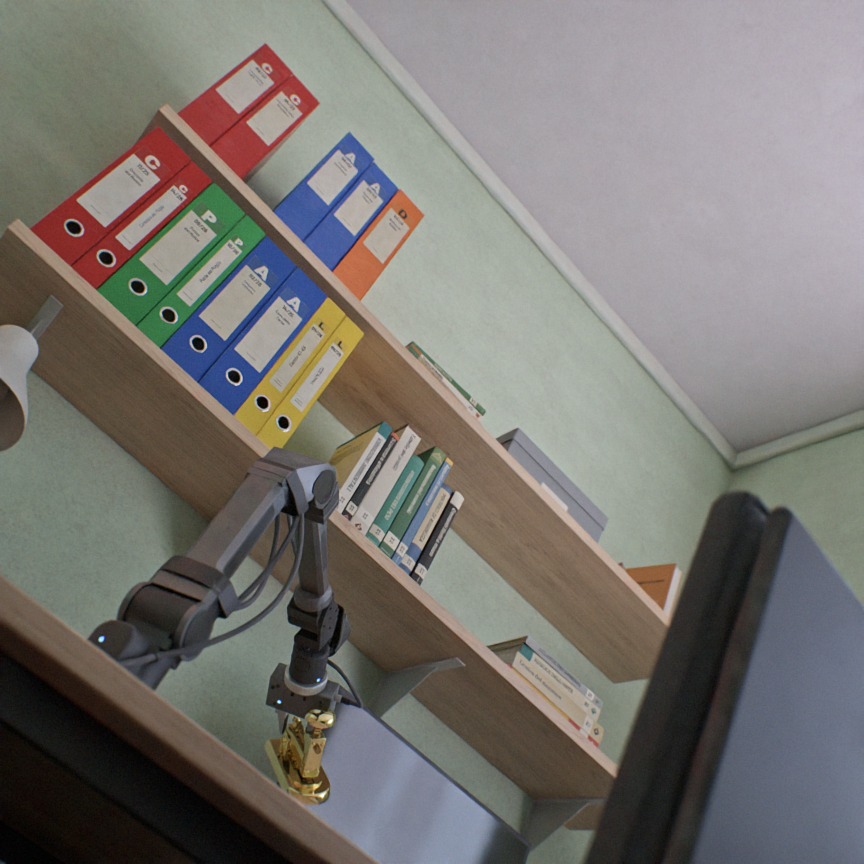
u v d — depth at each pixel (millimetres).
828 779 574
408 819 1599
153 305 1490
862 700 622
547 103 2464
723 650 569
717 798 499
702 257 2598
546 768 1909
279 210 1745
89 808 979
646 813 503
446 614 1669
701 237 2555
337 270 1795
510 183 2684
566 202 2652
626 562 2530
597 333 2794
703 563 604
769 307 2622
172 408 1529
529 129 2539
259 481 1079
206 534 1018
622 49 2284
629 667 2254
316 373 1661
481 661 1703
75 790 944
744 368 2804
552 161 2579
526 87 2456
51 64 1859
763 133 2287
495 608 2162
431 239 2439
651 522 2663
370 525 1656
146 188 1554
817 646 599
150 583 969
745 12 2112
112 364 1510
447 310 2390
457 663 1740
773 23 2104
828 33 2073
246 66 1817
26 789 1049
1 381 1134
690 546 2749
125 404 1581
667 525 2709
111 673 688
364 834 1536
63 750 701
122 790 719
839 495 2575
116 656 865
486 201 2648
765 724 543
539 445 2453
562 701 1838
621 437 2702
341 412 2011
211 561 989
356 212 1887
